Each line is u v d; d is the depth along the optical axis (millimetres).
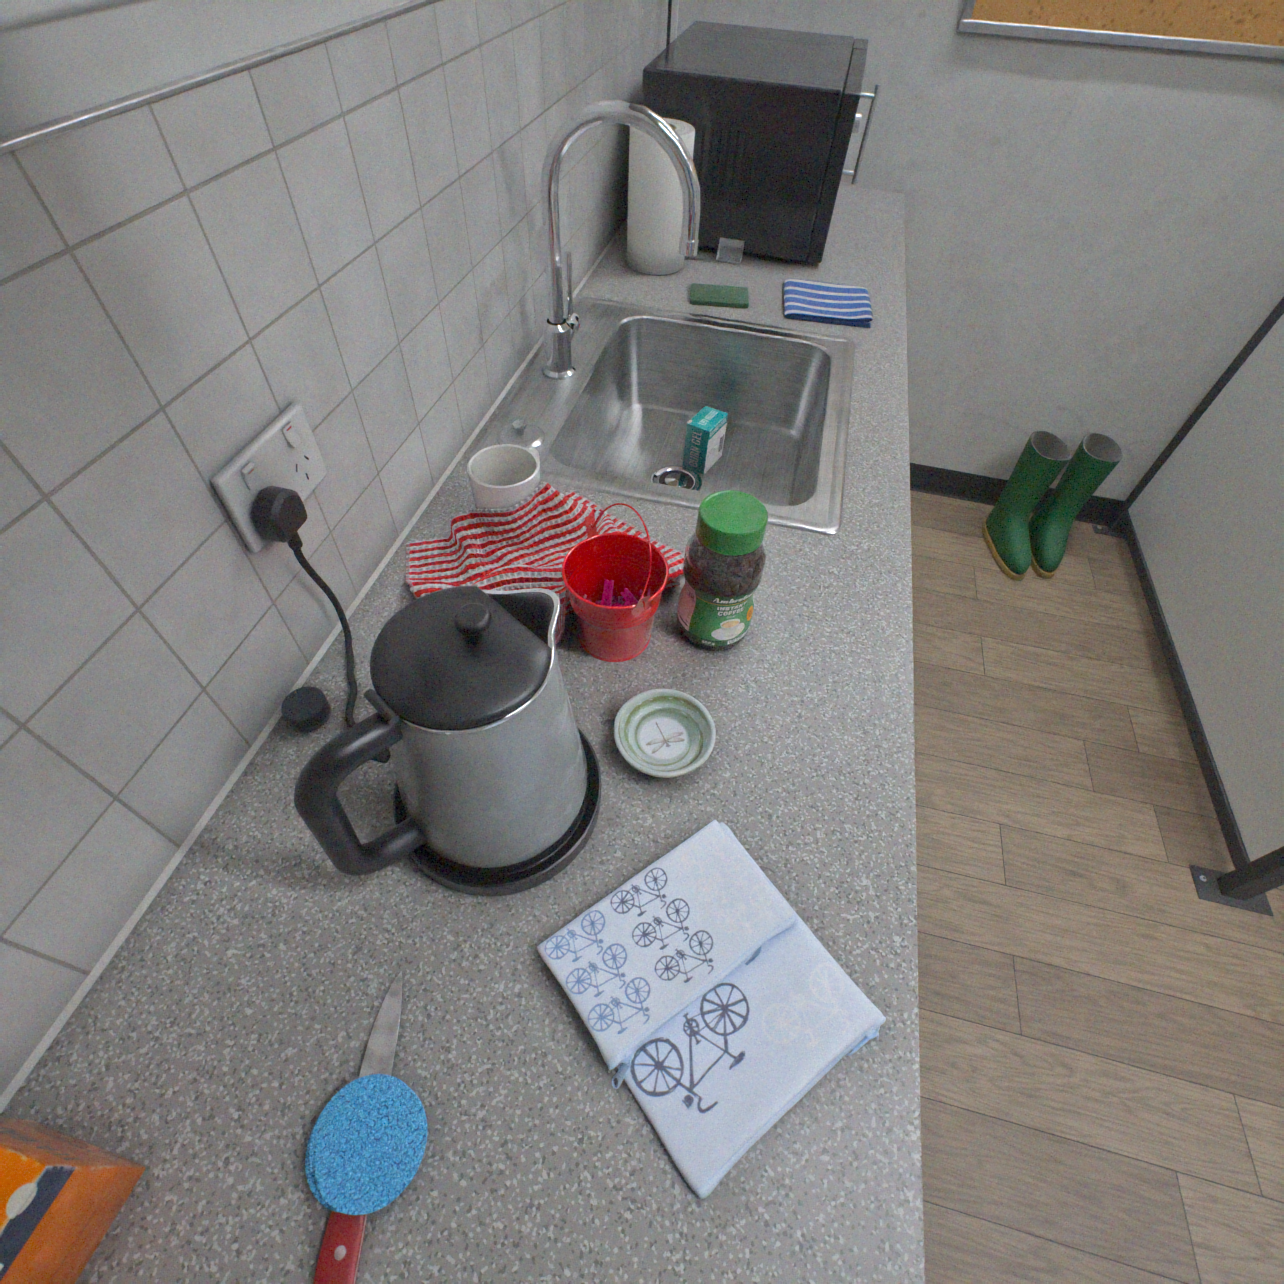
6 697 399
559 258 935
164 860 548
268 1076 469
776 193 1288
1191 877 1525
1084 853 1550
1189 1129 1225
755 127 1218
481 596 470
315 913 539
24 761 417
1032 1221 1133
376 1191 420
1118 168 1605
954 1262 1096
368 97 594
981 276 1838
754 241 1360
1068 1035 1311
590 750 620
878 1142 462
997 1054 1284
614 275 1314
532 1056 484
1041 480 1982
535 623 499
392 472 766
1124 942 1427
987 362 2003
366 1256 414
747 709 683
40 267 369
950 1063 1271
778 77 1192
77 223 382
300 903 543
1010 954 1401
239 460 525
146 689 495
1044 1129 1213
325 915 538
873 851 594
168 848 550
